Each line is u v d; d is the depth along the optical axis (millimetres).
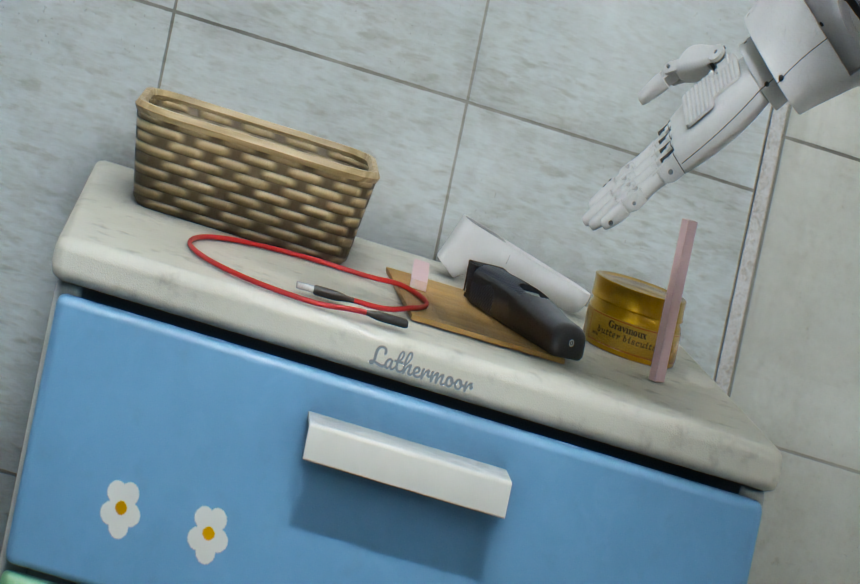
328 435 1588
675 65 1836
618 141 2088
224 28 2061
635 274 2094
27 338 2062
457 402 2060
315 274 1779
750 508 1644
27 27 2050
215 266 1664
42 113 2054
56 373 1608
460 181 2080
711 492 1643
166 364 1613
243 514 1621
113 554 1616
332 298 1671
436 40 2073
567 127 2084
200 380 1615
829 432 2120
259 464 1620
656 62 2087
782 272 2110
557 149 2085
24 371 2063
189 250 1707
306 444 1587
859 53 1704
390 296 1786
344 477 1624
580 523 1636
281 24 2064
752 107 1726
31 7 2050
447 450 1628
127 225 1732
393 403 1624
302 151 1982
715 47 1809
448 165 2079
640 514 1638
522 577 1635
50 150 2056
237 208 1837
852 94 2107
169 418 1615
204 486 1618
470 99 2078
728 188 2096
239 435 1618
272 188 1833
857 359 2118
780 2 1712
